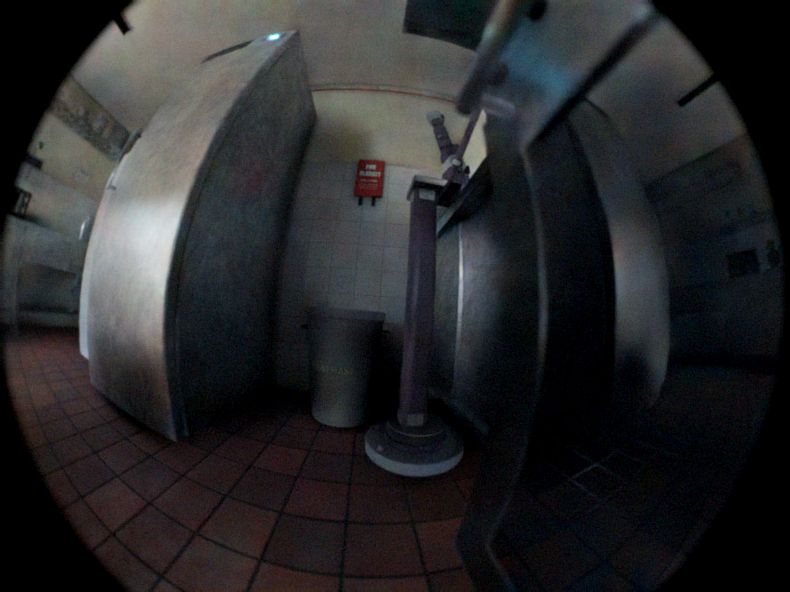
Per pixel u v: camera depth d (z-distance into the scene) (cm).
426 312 70.6
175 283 43.7
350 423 83.4
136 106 65.0
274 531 25.4
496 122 20.0
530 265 16.7
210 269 60.1
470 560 13.6
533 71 10.9
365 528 31.7
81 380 28.5
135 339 37.2
